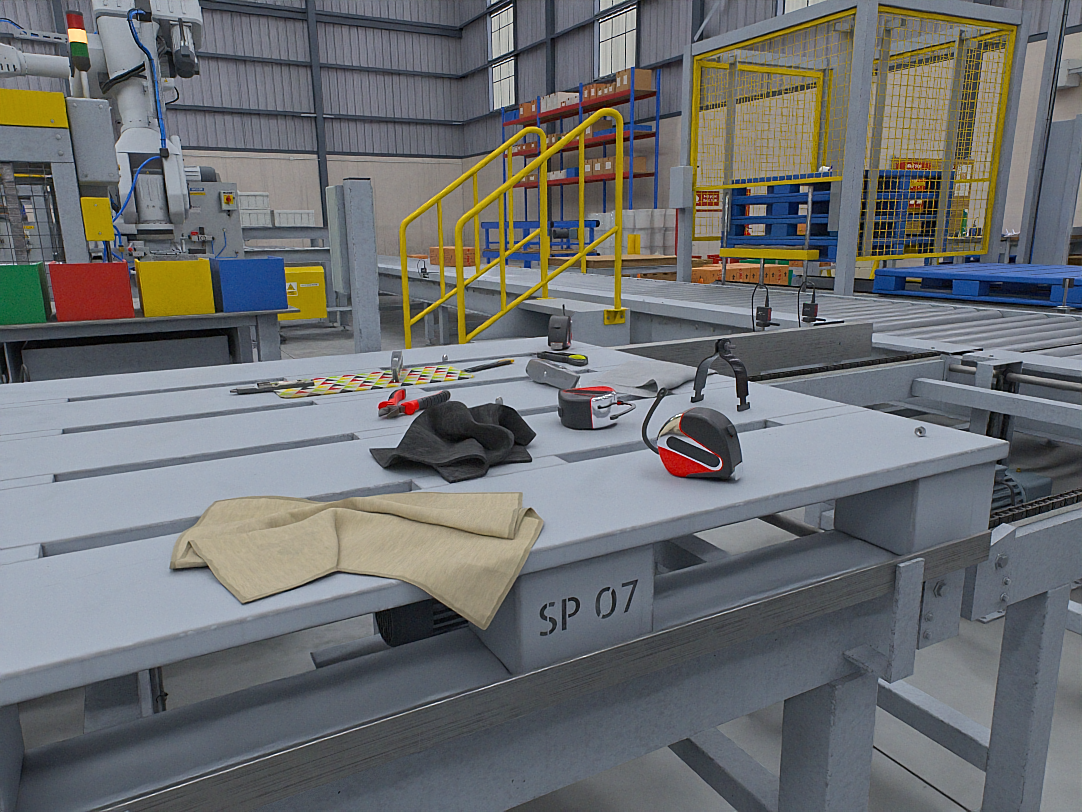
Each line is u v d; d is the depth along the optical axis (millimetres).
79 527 732
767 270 8879
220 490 828
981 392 2261
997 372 2385
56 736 1687
